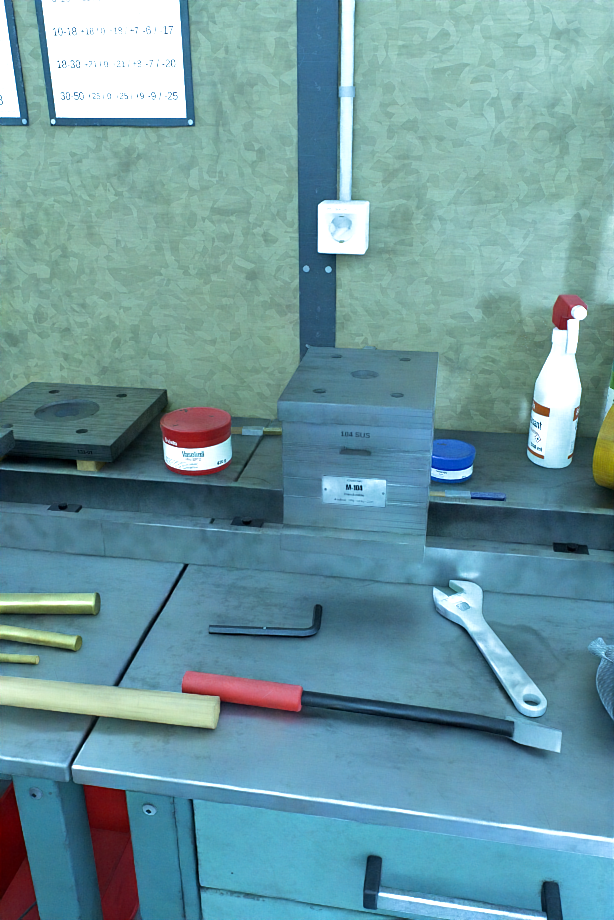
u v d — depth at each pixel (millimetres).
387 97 1183
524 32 1121
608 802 639
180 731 711
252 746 695
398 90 1177
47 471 1083
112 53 1218
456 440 1198
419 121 1189
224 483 1047
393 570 918
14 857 1262
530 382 1317
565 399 1154
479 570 899
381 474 856
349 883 718
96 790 1310
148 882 764
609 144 1158
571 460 1216
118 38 1208
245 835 716
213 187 1278
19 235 1367
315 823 695
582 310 1083
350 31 1138
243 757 683
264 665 792
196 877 752
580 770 669
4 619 864
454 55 1147
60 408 1317
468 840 672
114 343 1417
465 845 675
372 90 1183
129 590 913
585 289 1244
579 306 1087
